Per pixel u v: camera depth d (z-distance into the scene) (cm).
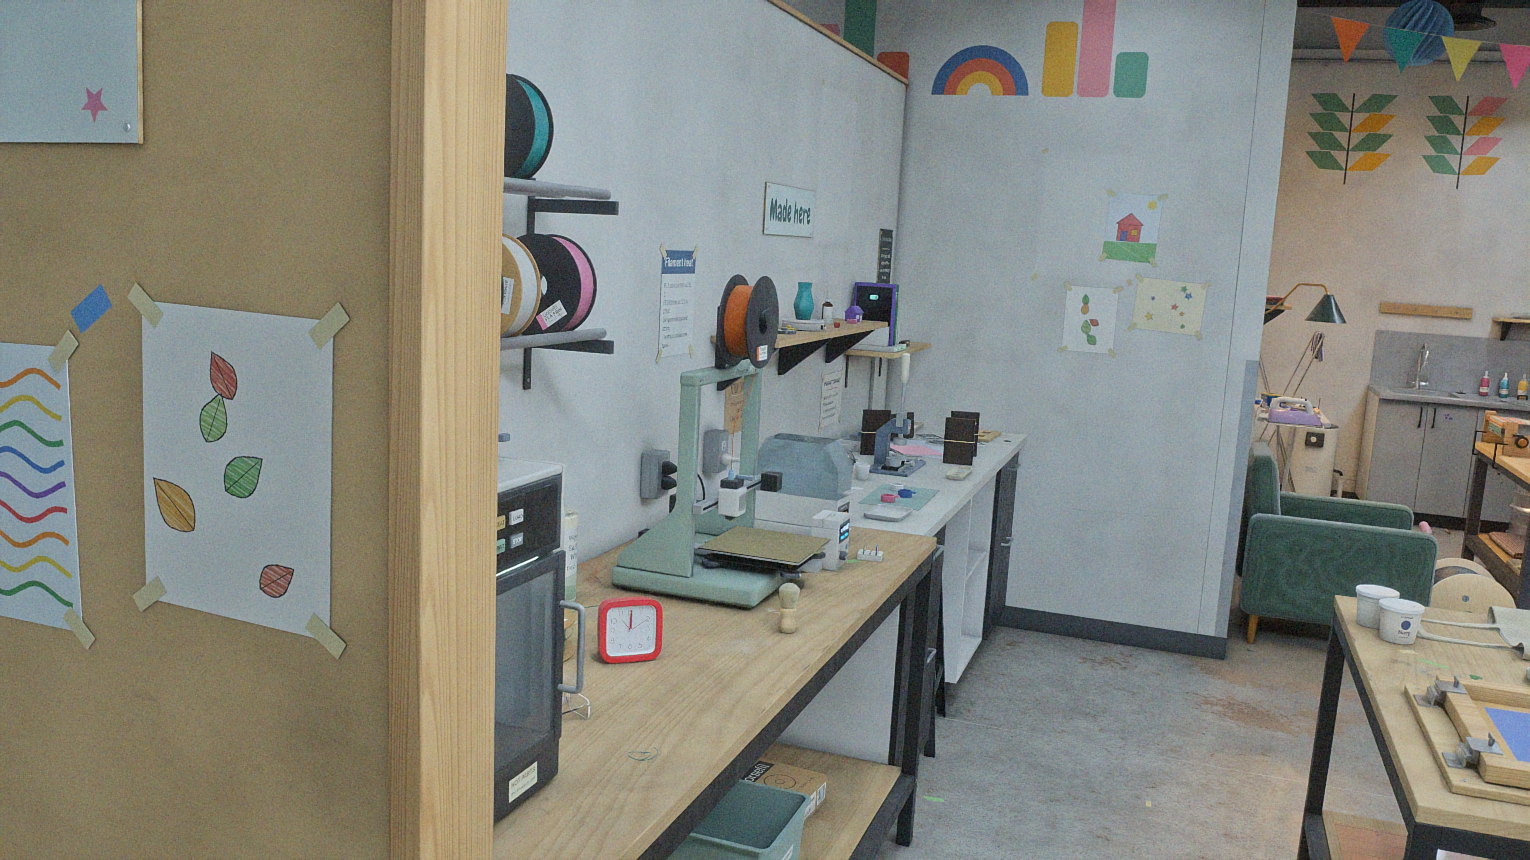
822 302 439.9
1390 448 798.5
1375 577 504.2
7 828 122.0
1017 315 520.2
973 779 380.3
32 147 108.0
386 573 99.5
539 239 225.7
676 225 312.3
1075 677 478.3
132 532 109.5
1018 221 514.8
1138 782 383.2
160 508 107.6
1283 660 510.5
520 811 158.2
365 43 93.5
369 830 103.9
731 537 270.8
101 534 111.1
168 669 110.2
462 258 98.1
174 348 104.5
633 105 282.3
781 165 383.2
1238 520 498.2
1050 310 514.9
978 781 379.0
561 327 226.4
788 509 313.5
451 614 101.9
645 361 303.2
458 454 100.5
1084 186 503.2
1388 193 828.9
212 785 110.1
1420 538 497.2
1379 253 835.9
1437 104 810.4
